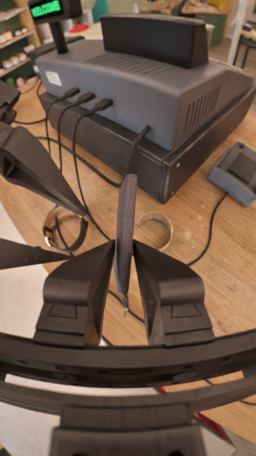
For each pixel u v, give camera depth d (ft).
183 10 6.343
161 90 0.519
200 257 0.871
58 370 0.165
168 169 0.722
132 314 0.779
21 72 5.504
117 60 0.634
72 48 0.816
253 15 9.005
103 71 0.607
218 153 1.161
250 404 0.540
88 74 0.663
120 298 0.823
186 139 0.759
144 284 0.368
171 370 0.172
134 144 0.705
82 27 4.391
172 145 0.697
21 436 0.752
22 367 0.193
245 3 3.226
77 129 1.033
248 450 1.838
